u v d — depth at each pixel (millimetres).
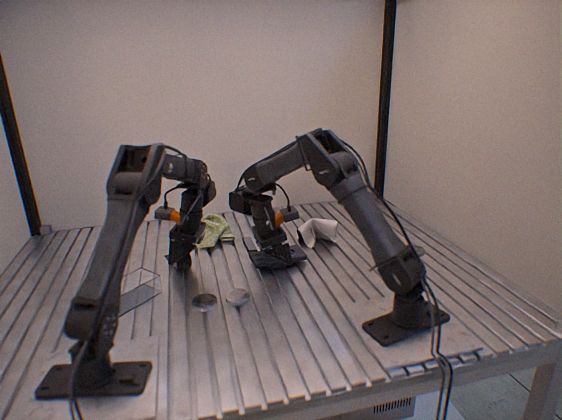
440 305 938
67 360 774
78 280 1083
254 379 734
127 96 1325
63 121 1302
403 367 764
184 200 1036
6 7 1164
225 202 1531
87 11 1218
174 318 914
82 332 668
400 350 782
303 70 1438
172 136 1403
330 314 916
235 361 779
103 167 1380
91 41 1247
